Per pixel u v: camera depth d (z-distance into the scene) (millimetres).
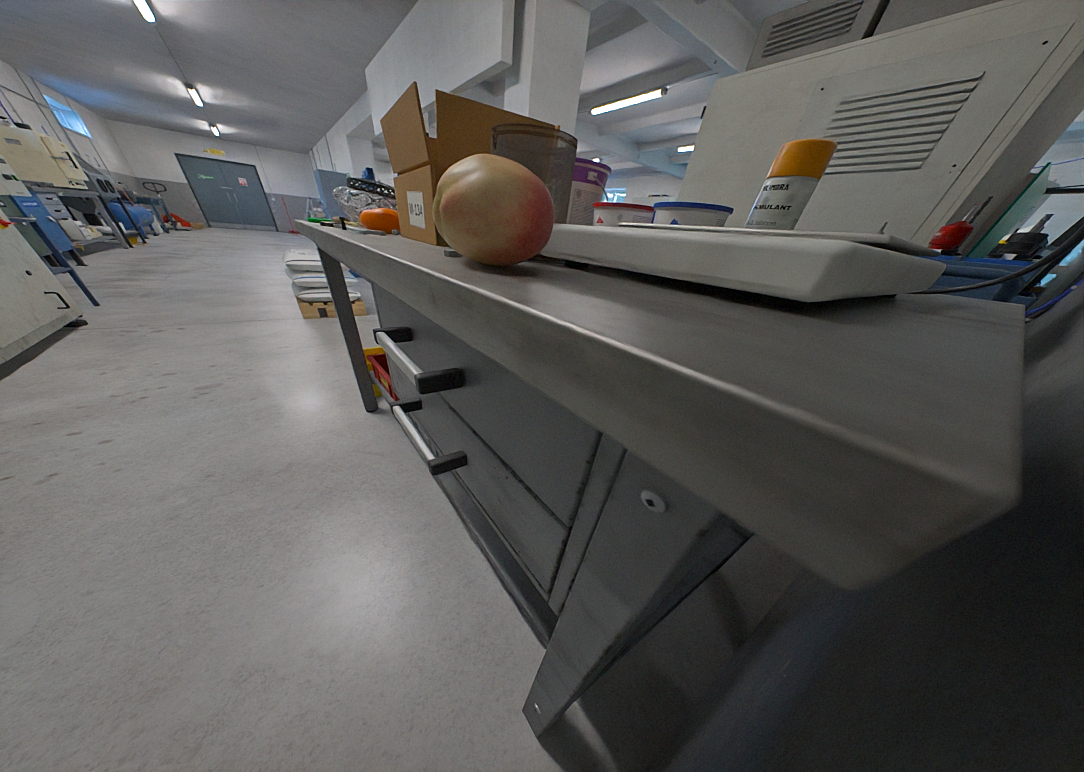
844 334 125
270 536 771
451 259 257
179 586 654
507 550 595
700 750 373
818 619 419
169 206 8883
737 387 67
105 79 4918
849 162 1297
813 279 145
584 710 538
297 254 2178
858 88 1229
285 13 2808
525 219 198
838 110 1278
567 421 172
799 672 335
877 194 1270
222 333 1937
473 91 4254
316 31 3040
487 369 234
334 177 6381
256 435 1106
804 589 614
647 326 108
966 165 1095
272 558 723
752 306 171
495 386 231
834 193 1363
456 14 2174
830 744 210
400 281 235
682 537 131
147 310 2199
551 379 117
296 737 481
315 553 743
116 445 1002
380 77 3451
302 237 9330
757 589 760
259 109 5674
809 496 60
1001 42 984
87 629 577
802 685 307
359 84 4169
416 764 468
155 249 4729
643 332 100
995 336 153
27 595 616
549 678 342
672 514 131
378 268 277
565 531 212
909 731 171
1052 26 921
